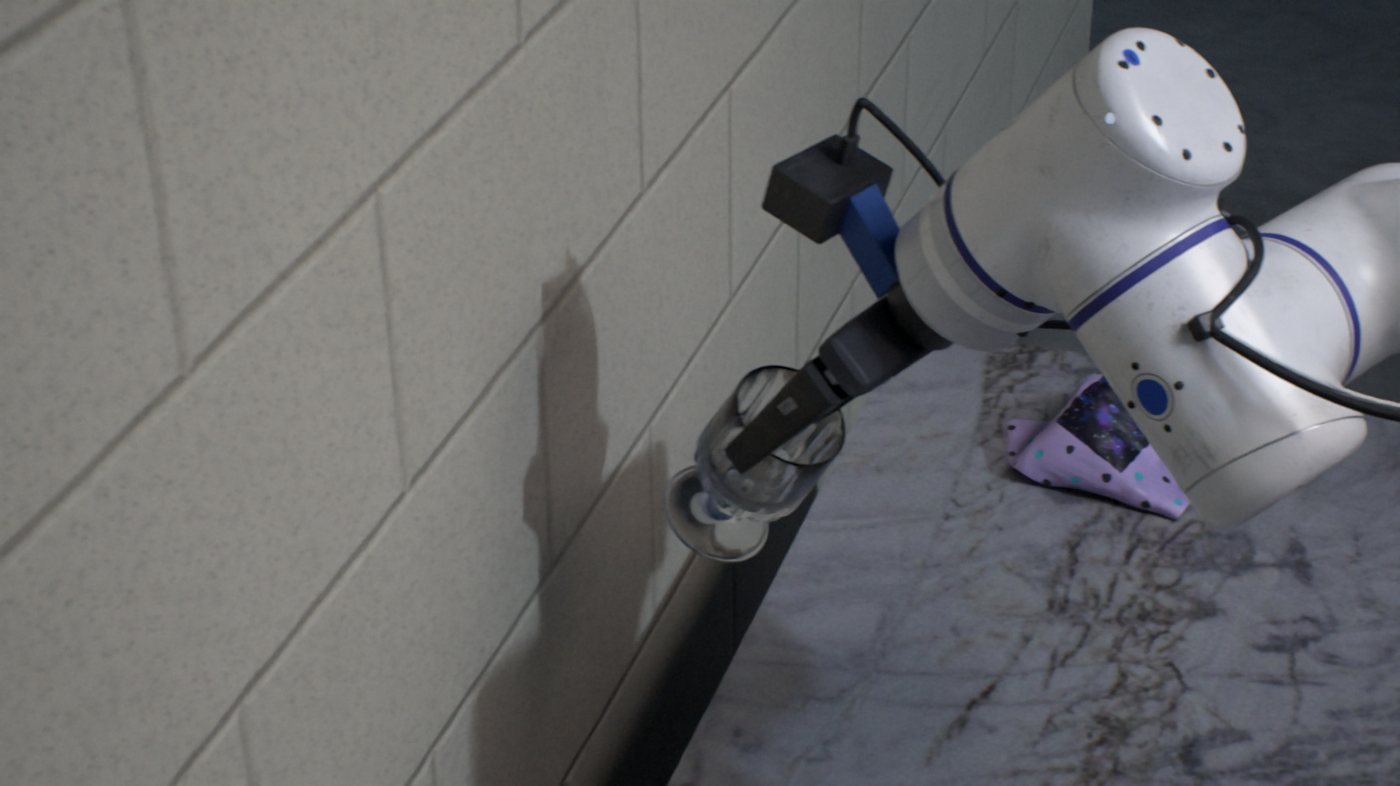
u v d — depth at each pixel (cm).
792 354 214.7
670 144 168.3
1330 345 117.2
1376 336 120.0
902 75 239.8
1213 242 115.4
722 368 192.3
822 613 169.7
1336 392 109.7
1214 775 153.6
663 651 189.7
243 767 117.8
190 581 108.9
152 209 99.8
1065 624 168.0
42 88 90.2
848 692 161.8
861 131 226.2
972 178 120.9
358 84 117.1
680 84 168.2
